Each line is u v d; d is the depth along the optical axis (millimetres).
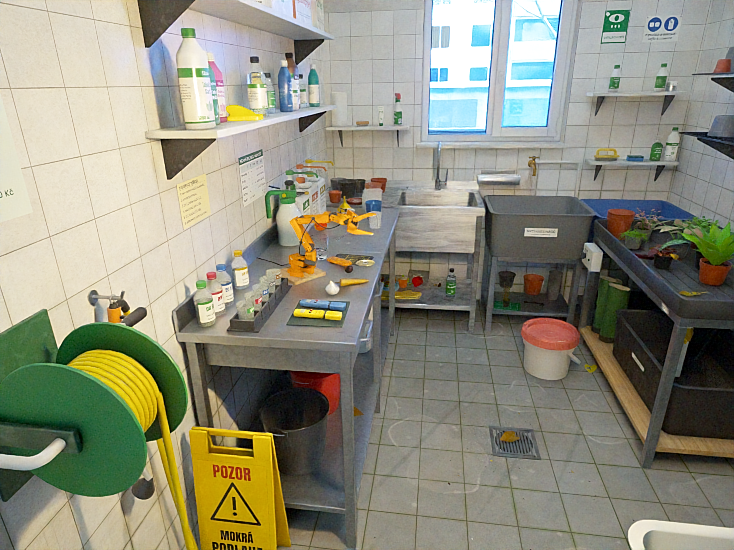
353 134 3611
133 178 1339
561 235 3096
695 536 966
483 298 3841
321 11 2569
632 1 3050
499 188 3595
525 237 3136
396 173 3669
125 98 1292
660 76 3065
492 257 3235
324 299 1812
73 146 1114
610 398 2692
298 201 2468
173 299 1572
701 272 2216
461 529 1923
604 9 3087
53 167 1058
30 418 900
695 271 2356
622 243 2778
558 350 2750
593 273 3056
